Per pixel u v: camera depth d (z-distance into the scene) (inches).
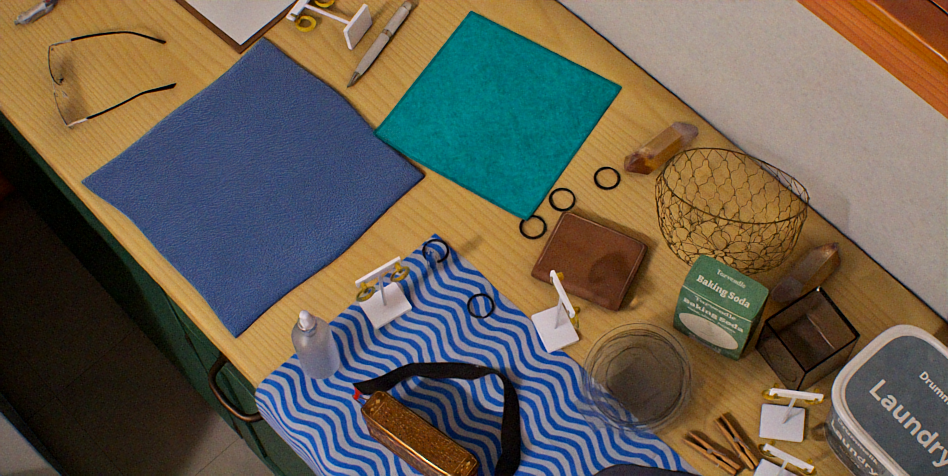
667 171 68.05
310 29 71.86
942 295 63.17
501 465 61.06
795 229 64.19
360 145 68.88
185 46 72.10
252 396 73.32
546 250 65.53
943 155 56.09
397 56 71.43
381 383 62.66
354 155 68.67
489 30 71.92
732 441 61.41
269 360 64.10
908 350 58.74
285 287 65.52
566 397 62.92
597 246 65.54
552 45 71.51
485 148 68.77
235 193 67.91
